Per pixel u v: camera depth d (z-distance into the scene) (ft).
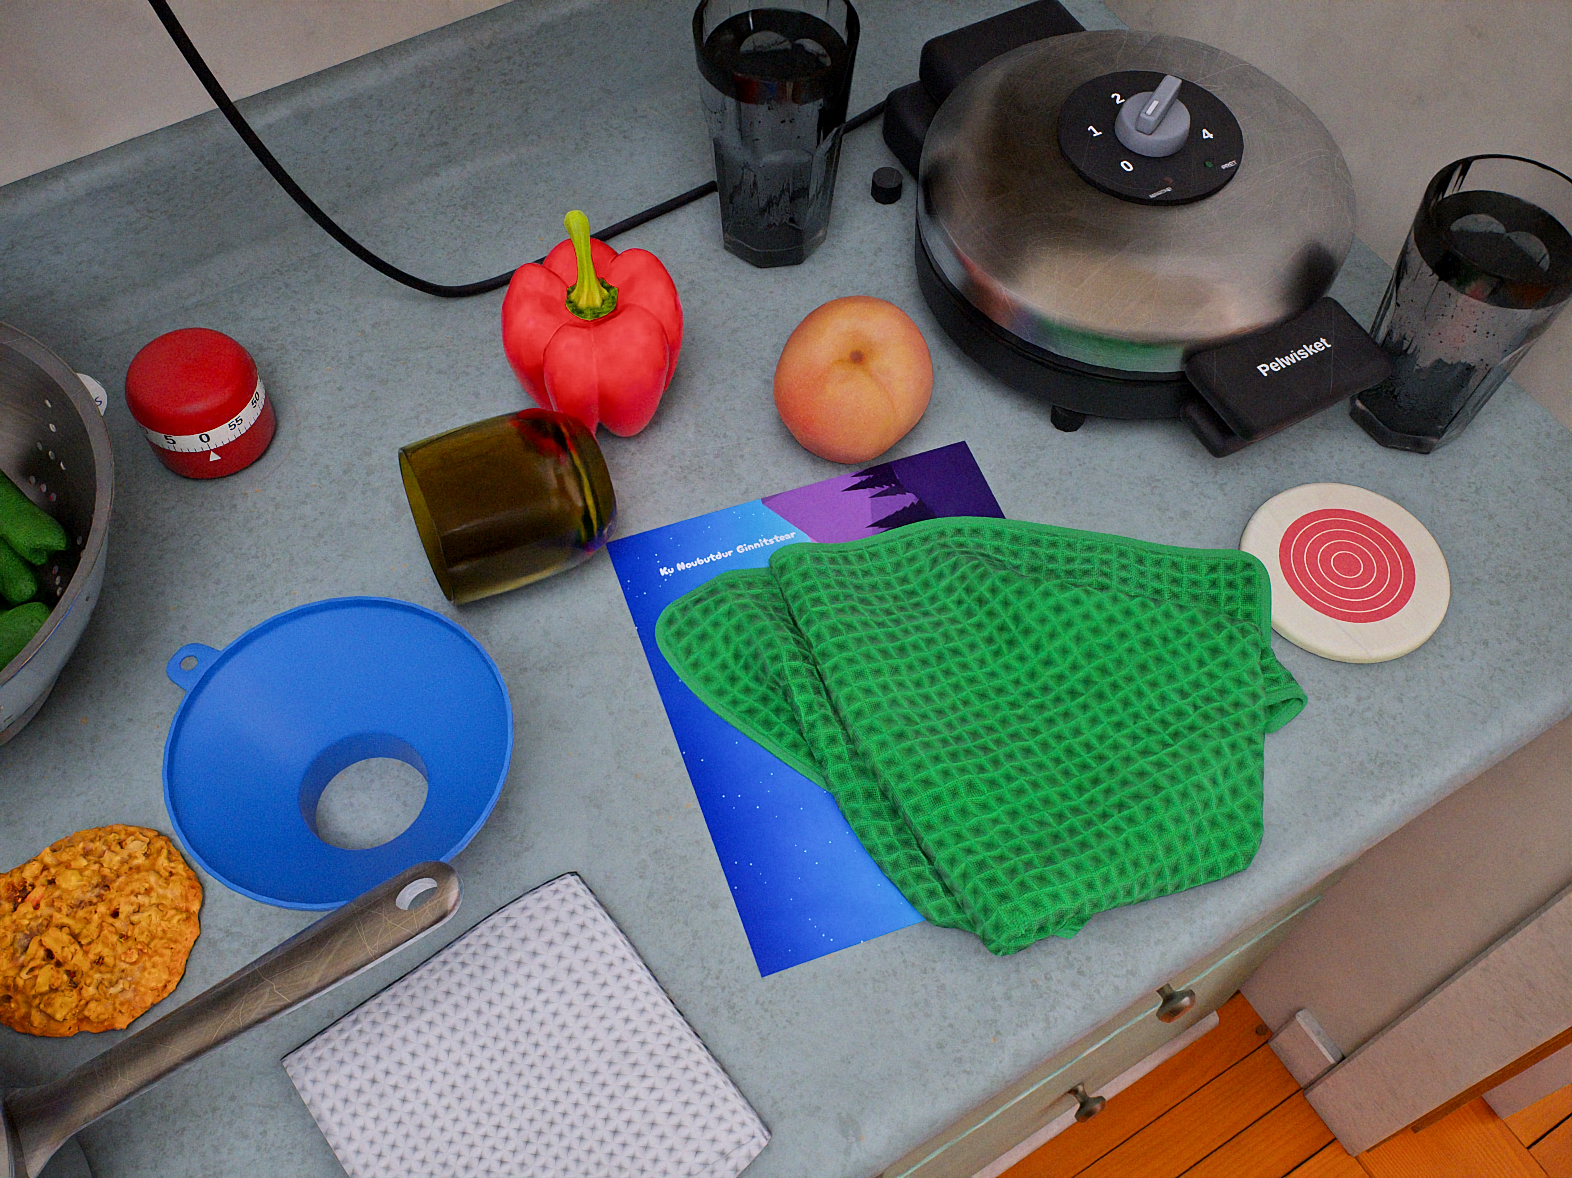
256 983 1.763
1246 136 2.491
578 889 2.148
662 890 2.168
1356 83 2.791
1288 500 2.511
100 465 2.077
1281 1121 4.710
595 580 2.433
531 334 2.358
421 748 2.186
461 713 2.144
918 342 2.422
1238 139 2.466
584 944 2.096
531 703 2.316
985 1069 2.051
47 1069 2.017
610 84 2.929
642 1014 2.057
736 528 2.490
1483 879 3.537
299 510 2.488
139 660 2.337
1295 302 2.399
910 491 2.537
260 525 2.471
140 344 2.659
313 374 2.635
